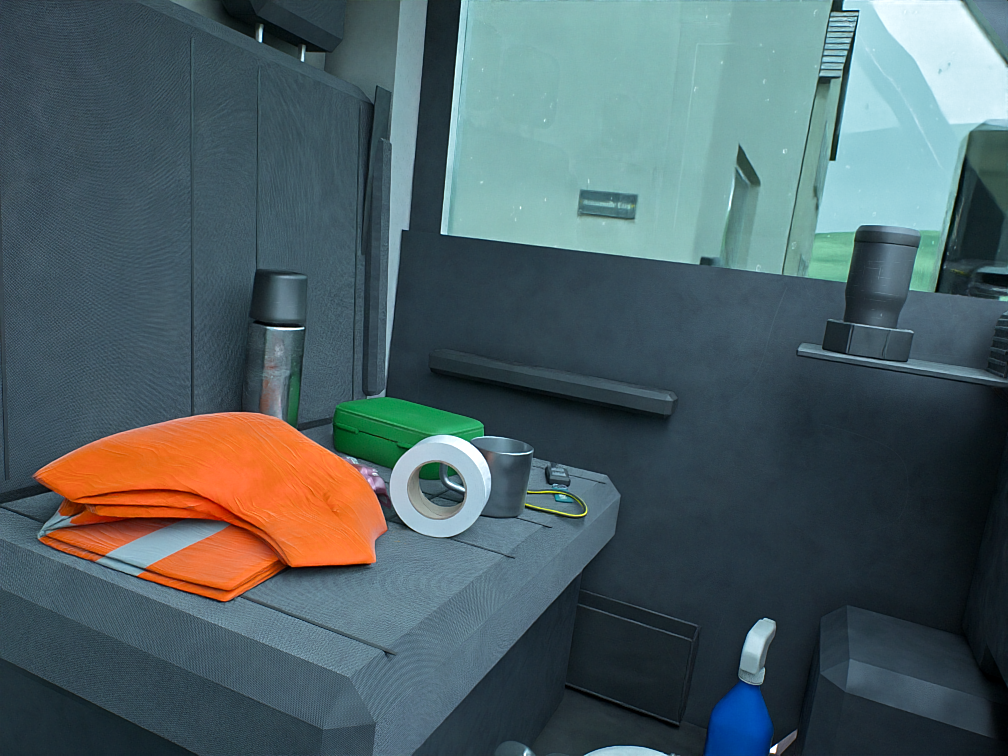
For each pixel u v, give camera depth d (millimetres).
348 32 1344
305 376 1195
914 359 1027
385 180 1311
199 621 606
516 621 810
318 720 536
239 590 649
